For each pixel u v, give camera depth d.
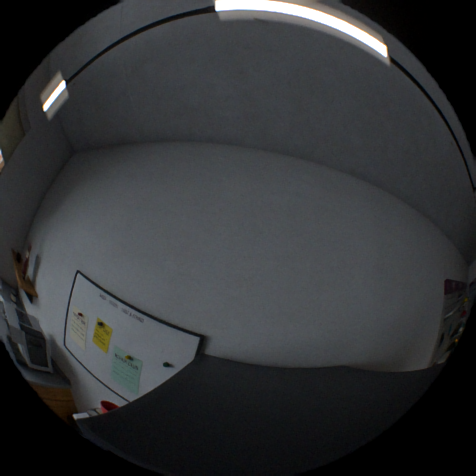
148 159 1.027
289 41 0.349
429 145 0.323
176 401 0.131
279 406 0.154
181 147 1.065
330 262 0.673
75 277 0.622
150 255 0.708
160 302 0.613
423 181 0.577
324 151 0.880
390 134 0.533
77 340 0.455
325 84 0.512
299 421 0.092
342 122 0.663
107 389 0.353
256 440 0.058
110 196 0.888
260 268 0.676
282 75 0.558
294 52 0.406
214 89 0.718
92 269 0.668
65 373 0.287
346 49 0.237
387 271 0.621
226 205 0.820
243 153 1.007
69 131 1.005
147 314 0.570
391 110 0.397
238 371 0.360
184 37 0.389
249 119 0.856
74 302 0.559
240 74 0.609
